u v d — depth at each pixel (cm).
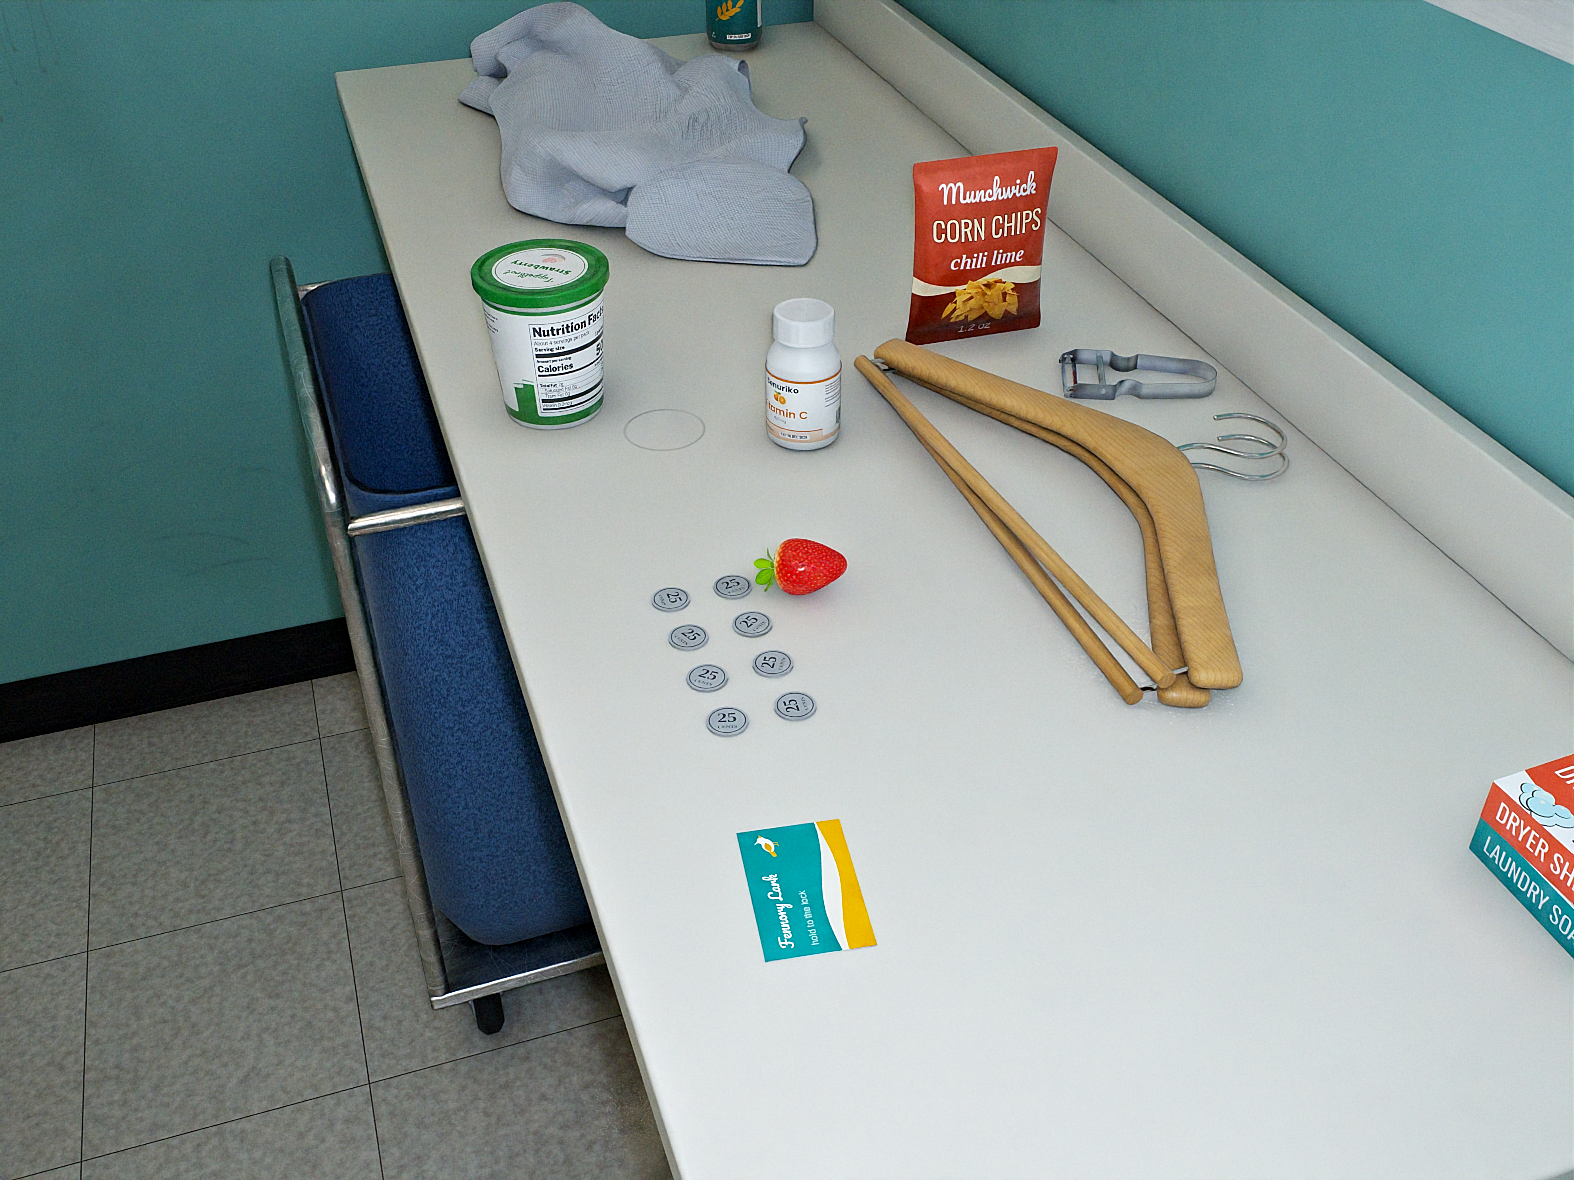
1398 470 101.4
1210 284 118.3
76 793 210.2
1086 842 78.6
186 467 204.0
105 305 188.5
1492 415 95.2
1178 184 123.7
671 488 105.4
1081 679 89.0
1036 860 77.6
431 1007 181.3
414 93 169.8
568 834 81.9
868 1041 68.9
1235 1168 63.7
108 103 175.6
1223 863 77.4
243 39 176.5
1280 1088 66.8
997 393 110.2
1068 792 81.5
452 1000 165.8
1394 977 71.6
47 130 175.2
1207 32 115.8
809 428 107.6
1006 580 96.7
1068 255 135.3
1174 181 124.2
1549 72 85.6
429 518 131.3
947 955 72.8
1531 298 90.2
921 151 155.3
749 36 180.0
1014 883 76.4
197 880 197.4
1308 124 106.6
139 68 174.6
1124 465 102.7
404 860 152.5
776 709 86.7
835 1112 65.9
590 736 85.2
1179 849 78.2
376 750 143.9
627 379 117.6
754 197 138.4
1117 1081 67.1
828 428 108.3
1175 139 122.8
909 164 152.5
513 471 107.2
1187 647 87.2
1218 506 103.4
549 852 161.1
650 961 72.5
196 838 203.4
